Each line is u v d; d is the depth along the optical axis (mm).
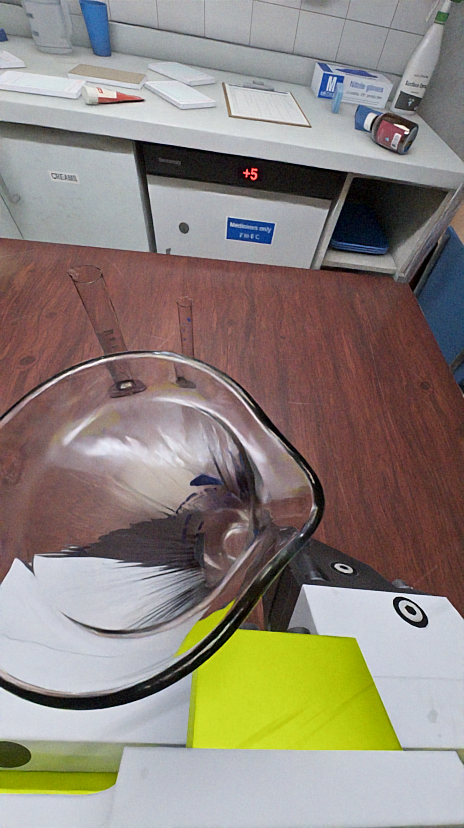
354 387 574
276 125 741
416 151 769
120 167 745
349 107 916
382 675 56
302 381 566
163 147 739
